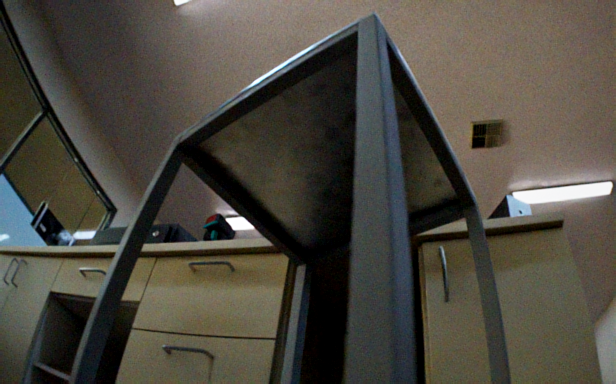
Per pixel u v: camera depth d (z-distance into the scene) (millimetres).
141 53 2610
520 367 661
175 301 986
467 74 2543
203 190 3645
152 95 2891
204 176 767
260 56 2604
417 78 2619
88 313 1154
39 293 1117
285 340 883
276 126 699
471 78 2561
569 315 701
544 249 841
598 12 1962
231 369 812
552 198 3216
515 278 812
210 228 1269
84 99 2930
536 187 3226
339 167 757
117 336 1270
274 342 844
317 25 2408
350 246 904
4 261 1320
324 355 1249
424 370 835
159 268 1087
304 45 2521
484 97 2656
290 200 837
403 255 243
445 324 782
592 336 643
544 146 2891
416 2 2219
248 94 627
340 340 1377
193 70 2712
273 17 2384
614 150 2786
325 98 648
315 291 1174
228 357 836
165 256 1122
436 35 2367
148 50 2593
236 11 2364
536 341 689
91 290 1078
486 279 636
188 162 743
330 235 911
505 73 2488
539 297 759
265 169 778
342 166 755
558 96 2536
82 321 1240
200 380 802
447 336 761
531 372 644
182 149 718
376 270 226
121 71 2729
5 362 894
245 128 708
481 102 2690
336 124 685
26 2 2039
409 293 229
